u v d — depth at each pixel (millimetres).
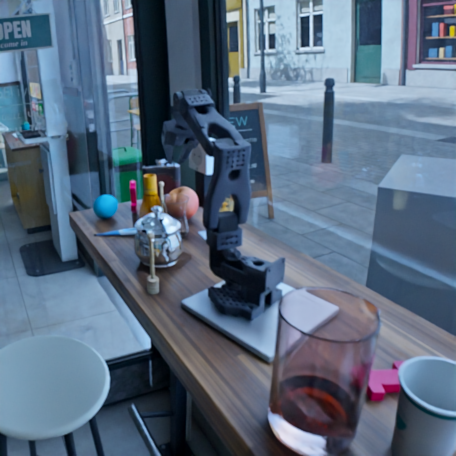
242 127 3084
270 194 3067
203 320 594
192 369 504
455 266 1104
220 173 587
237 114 3085
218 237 623
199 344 548
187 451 1318
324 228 2796
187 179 1276
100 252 857
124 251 849
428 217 1146
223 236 625
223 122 642
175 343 557
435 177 1246
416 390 348
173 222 764
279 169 4229
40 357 975
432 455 296
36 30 1197
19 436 761
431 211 1136
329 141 4169
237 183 596
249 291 579
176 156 1325
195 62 1134
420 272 1189
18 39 1192
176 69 1236
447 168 1309
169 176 1038
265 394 446
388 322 522
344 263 2321
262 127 3071
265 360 496
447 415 277
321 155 4282
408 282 1223
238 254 616
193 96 686
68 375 906
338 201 3217
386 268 1272
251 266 576
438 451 292
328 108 4095
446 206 1101
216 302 603
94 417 1002
